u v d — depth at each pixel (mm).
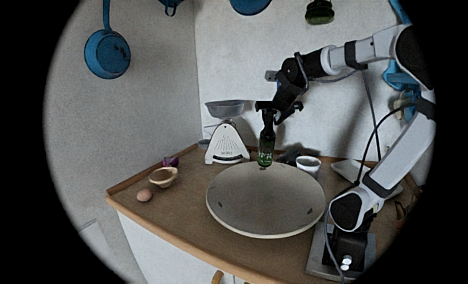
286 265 331
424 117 176
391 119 642
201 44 959
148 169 732
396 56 187
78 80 478
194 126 1017
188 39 924
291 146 857
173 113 864
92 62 488
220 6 862
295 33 740
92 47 473
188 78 946
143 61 691
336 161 759
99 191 550
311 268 303
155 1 708
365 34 623
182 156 903
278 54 792
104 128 566
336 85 714
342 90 707
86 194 507
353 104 699
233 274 340
